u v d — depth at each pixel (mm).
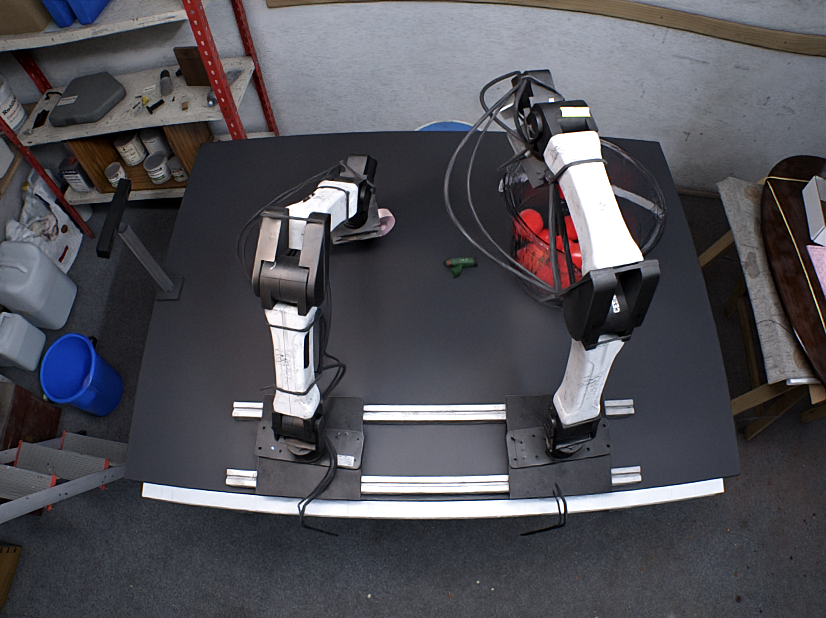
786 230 1144
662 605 1429
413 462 960
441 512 919
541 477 905
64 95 1577
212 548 1561
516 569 1526
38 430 1613
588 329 615
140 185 1887
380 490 908
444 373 1039
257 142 1342
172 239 1205
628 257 572
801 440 1652
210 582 1505
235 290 1134
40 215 2035
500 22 1529
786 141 1796
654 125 1864
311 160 1302
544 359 1047
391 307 1107
